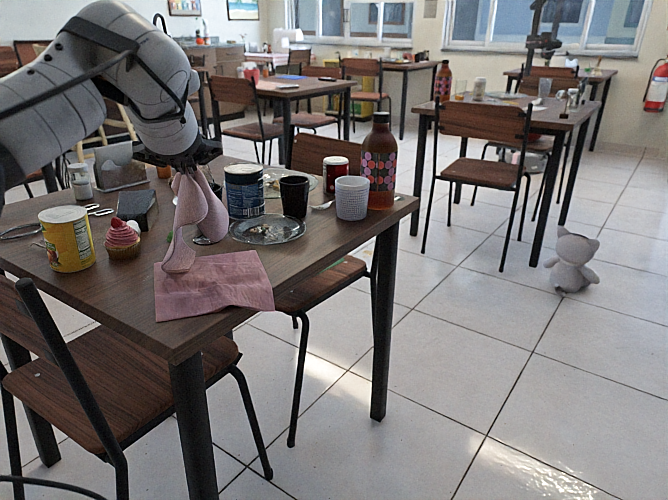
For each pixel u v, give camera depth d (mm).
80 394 788
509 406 1641
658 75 4280
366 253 2692
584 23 4642
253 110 6783
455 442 1499
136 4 5151
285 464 1419
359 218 1133
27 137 388
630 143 4709
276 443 1488
